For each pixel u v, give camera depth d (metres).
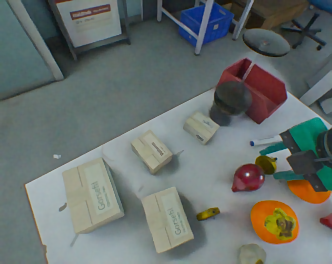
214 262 0.306
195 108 0.485
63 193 0.346
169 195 0.312
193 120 0.420
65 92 1.442
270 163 0.366
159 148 0.370
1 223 0.936
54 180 0.357
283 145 0.320
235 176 0.362
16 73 1.249
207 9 1.444
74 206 0.282
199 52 1.811
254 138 0.449
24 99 1.374
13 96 1.381
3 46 1.092
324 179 0.263
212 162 0.406
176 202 0.307
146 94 1.497
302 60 1.936
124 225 0.326
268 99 0.517
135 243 0.312
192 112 0.477
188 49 1.875
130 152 0.403
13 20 1.029
